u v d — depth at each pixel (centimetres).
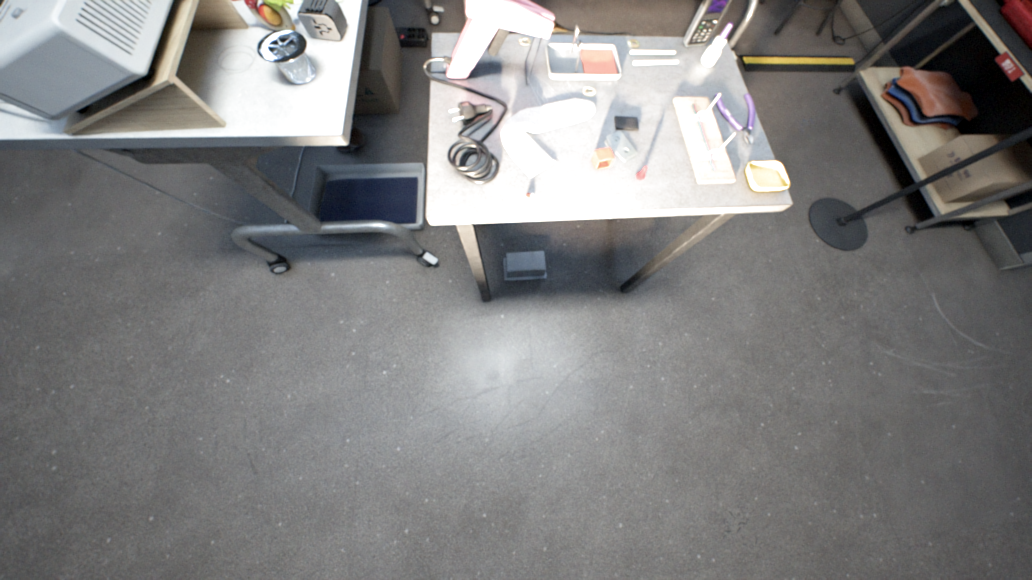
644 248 134.3
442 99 58.6
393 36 146.6
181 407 102.6
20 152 128.3
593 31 177.9
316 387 107.5
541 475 103.6
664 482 105.5
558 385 113.3
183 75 58.6
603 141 58.0
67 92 45.4
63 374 103.3
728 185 56.7
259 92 58.6
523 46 64.8
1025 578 103.8
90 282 113.5
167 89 47.9
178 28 49.9
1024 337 133.3
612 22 181.7
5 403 99.5
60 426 98.6
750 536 102.1
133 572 88.5
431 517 97.7
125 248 118.5
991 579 103.0
